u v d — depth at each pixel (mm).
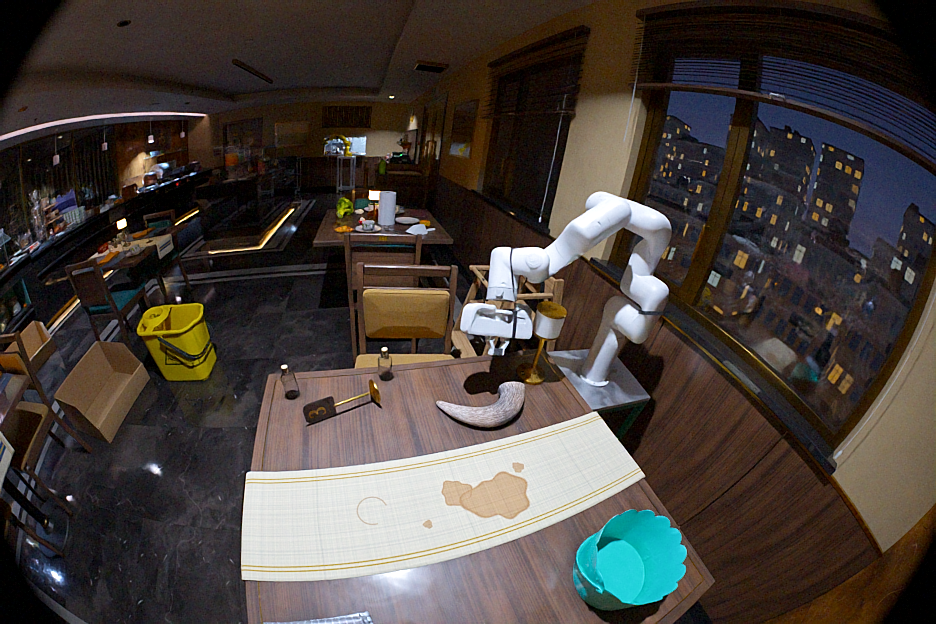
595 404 894
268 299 2364
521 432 714
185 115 3857
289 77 3770
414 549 438
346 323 2248
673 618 295
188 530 719
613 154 1193
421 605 348
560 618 336
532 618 339
